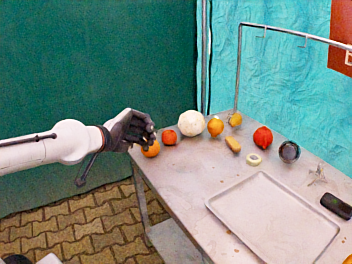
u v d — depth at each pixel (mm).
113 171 1834
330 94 988
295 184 720
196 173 798
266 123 1464
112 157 1778
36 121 1344
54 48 1205
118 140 555
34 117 1326
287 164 818
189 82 1851
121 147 607
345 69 788
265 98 1403
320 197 653
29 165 347
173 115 1903
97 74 1430
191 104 1953
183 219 626
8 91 1151
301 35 702
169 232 1287
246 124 1095
